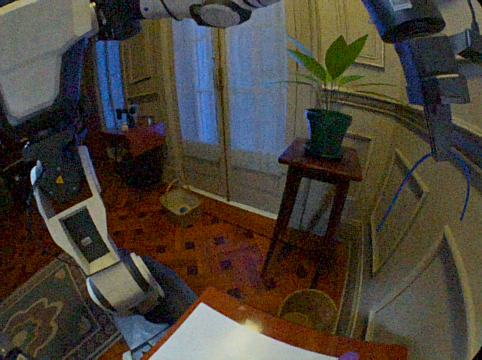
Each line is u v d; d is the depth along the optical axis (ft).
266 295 2.950
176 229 4.671
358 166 1.832
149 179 6.637
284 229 3.791
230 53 3.643
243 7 0.727
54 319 1.683
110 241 1.217
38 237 3.683
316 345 0.672
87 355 1.358
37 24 0.303
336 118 1.702
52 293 2.219
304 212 4.198
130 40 4.772
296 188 3.026
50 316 1.690
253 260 3.737
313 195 3.950
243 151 4.685
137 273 1.292
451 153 0.290
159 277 2.788
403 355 0.347
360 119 2.694
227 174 5.287
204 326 0.862
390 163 2.322
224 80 3.983
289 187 2.341
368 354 0.492
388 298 1.141
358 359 0.492
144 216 5.135
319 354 0.611
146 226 4.746
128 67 5.370
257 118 4.007
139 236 4.384
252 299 2.898
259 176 4.768
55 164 0.849
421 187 1.199
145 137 4.931
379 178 2.889
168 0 0.735
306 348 0.670
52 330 1.431
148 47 4.489
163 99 5.087
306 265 3.458
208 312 0.954
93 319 2.094
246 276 3.380
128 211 5.335
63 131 0.828
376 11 0.271
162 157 6.524
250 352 0.700
